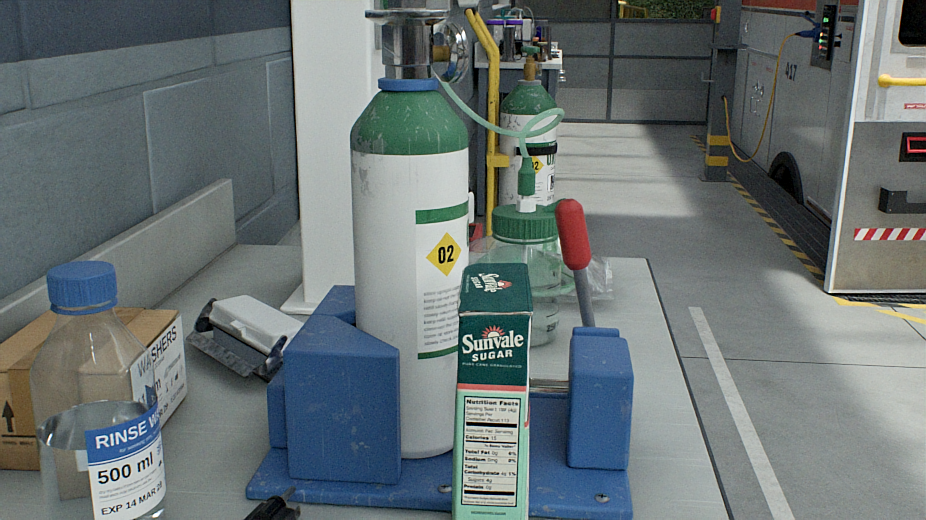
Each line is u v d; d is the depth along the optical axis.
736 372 3.105
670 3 28.908
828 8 5.117
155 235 0.994
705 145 7.700
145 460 0.551
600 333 0.739
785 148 6.059
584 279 0.743
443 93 3.745
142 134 1.023
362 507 0.616
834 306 3.766
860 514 2.265
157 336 0.708
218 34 1.241
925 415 2.799
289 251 1.215
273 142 1.500
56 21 0.840
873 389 2.980
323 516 0.605
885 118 3.691
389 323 0.626
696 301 3.814
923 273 3.883
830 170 5.057
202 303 1.012
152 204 1.061
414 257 0.612
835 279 3.875
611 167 6.697
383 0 0.938
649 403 0.775
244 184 1.368
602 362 0.640
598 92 8.855
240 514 0.607
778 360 3.209
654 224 5.068
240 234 1.359
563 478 0.635
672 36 8.646
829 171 5.075
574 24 8.706
